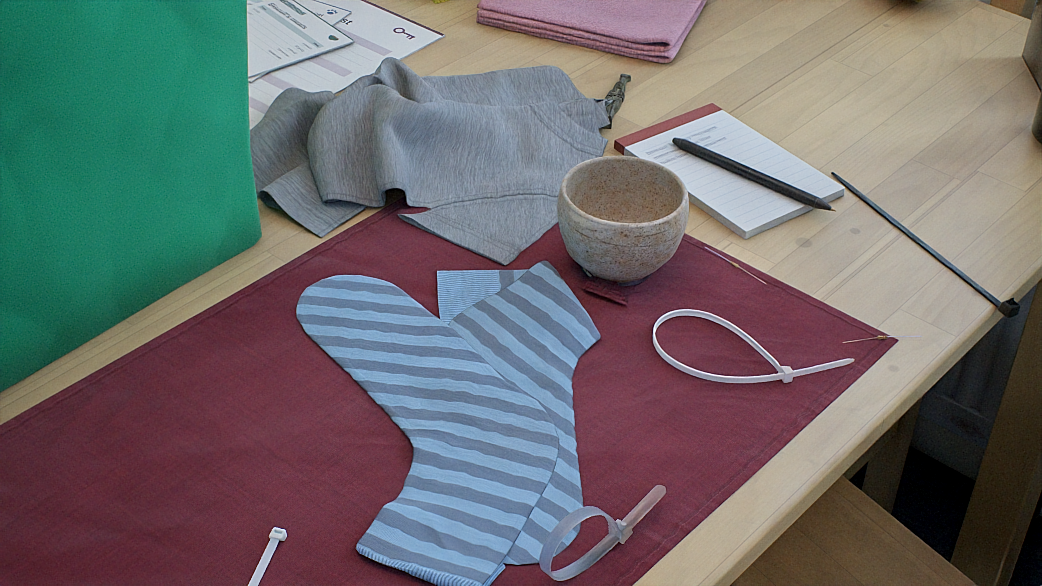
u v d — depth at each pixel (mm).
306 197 1136
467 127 1180
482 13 1371
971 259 1132
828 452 960
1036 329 1497
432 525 882
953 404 1877
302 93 1214
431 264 1091
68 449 926
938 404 1892
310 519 891
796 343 1042
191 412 958
